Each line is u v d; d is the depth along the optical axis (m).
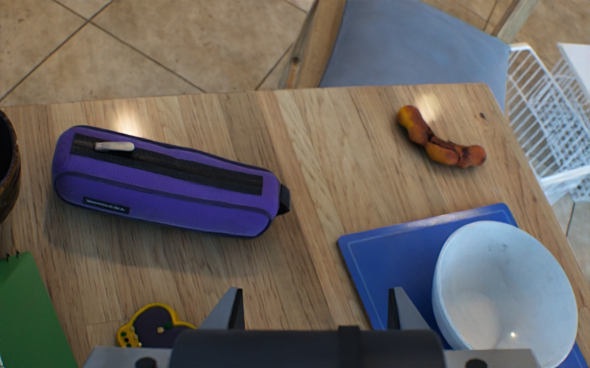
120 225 0.588
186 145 0.652
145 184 0.556
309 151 0.694
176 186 0.563
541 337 0.613
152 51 1.713
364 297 0.617
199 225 0.586
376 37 1.156
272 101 0.714
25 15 1.653
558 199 1.881
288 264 0.618
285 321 0.588
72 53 1.634
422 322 0.232
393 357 0.153
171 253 0.589
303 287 0.610
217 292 0.583
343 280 0.627
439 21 1.218
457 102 0.802
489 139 0.785
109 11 1.742
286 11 1.941
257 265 0.608
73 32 1.670
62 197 0.569
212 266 0.594
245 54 1.803
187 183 0.568
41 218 0.568
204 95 0.691
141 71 1.668
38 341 0.502
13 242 0.549
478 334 0.625
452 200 0.718
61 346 0.505
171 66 1.706
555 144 1.814
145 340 0.532
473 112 0.801
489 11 2.258
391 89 0.778
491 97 0.827
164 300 0.564
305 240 0.637
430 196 0.711
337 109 0.736
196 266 0.590
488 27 2.206
